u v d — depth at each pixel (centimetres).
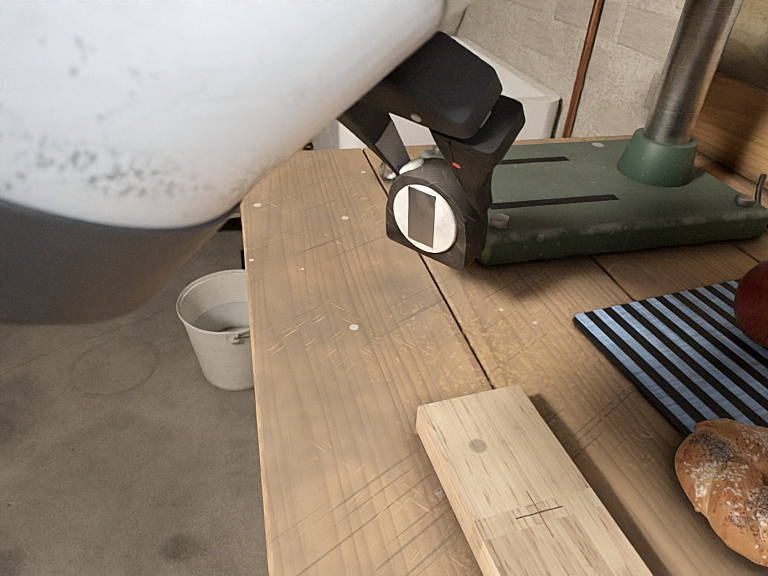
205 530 123.0
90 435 142.4
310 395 36.9
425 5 9.4
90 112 7.4
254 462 138.0
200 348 147.4
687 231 53.8
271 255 50.6
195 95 8.0
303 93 9.2
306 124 10.1
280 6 7.7
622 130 96.1
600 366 40.6
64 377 158.4
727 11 50.2
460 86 24.7
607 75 98.5
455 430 32.5
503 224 49.4
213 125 8.5
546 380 39.1
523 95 121.2
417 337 42.2
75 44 6.9
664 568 28.4
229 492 130.9
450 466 30.4
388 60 10.2
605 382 39.2
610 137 80.6
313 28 8.2
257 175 10.6
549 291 48.1
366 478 31.9
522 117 26.4
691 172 59.2
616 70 96.0
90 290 9.4
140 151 8.1
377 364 39.6
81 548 118.4
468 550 28.6
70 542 119.4
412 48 10.7
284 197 60.2
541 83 120.1
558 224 50.8
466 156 27.5
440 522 29.8
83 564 115.7
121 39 7.0
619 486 32.3
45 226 8.0
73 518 123.8
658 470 33.3
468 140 26.4
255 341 41.0
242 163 9.7
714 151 74.5
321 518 29.7
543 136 113.5
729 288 49.3
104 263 9.1
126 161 8.1
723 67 74.8
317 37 8.4
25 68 6.8
